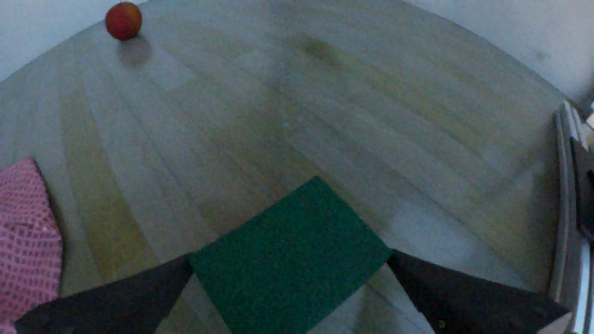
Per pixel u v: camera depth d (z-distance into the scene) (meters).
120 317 0.054
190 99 0.203
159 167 0.158
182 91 0.211
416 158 0.170
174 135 0.177
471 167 0.166
